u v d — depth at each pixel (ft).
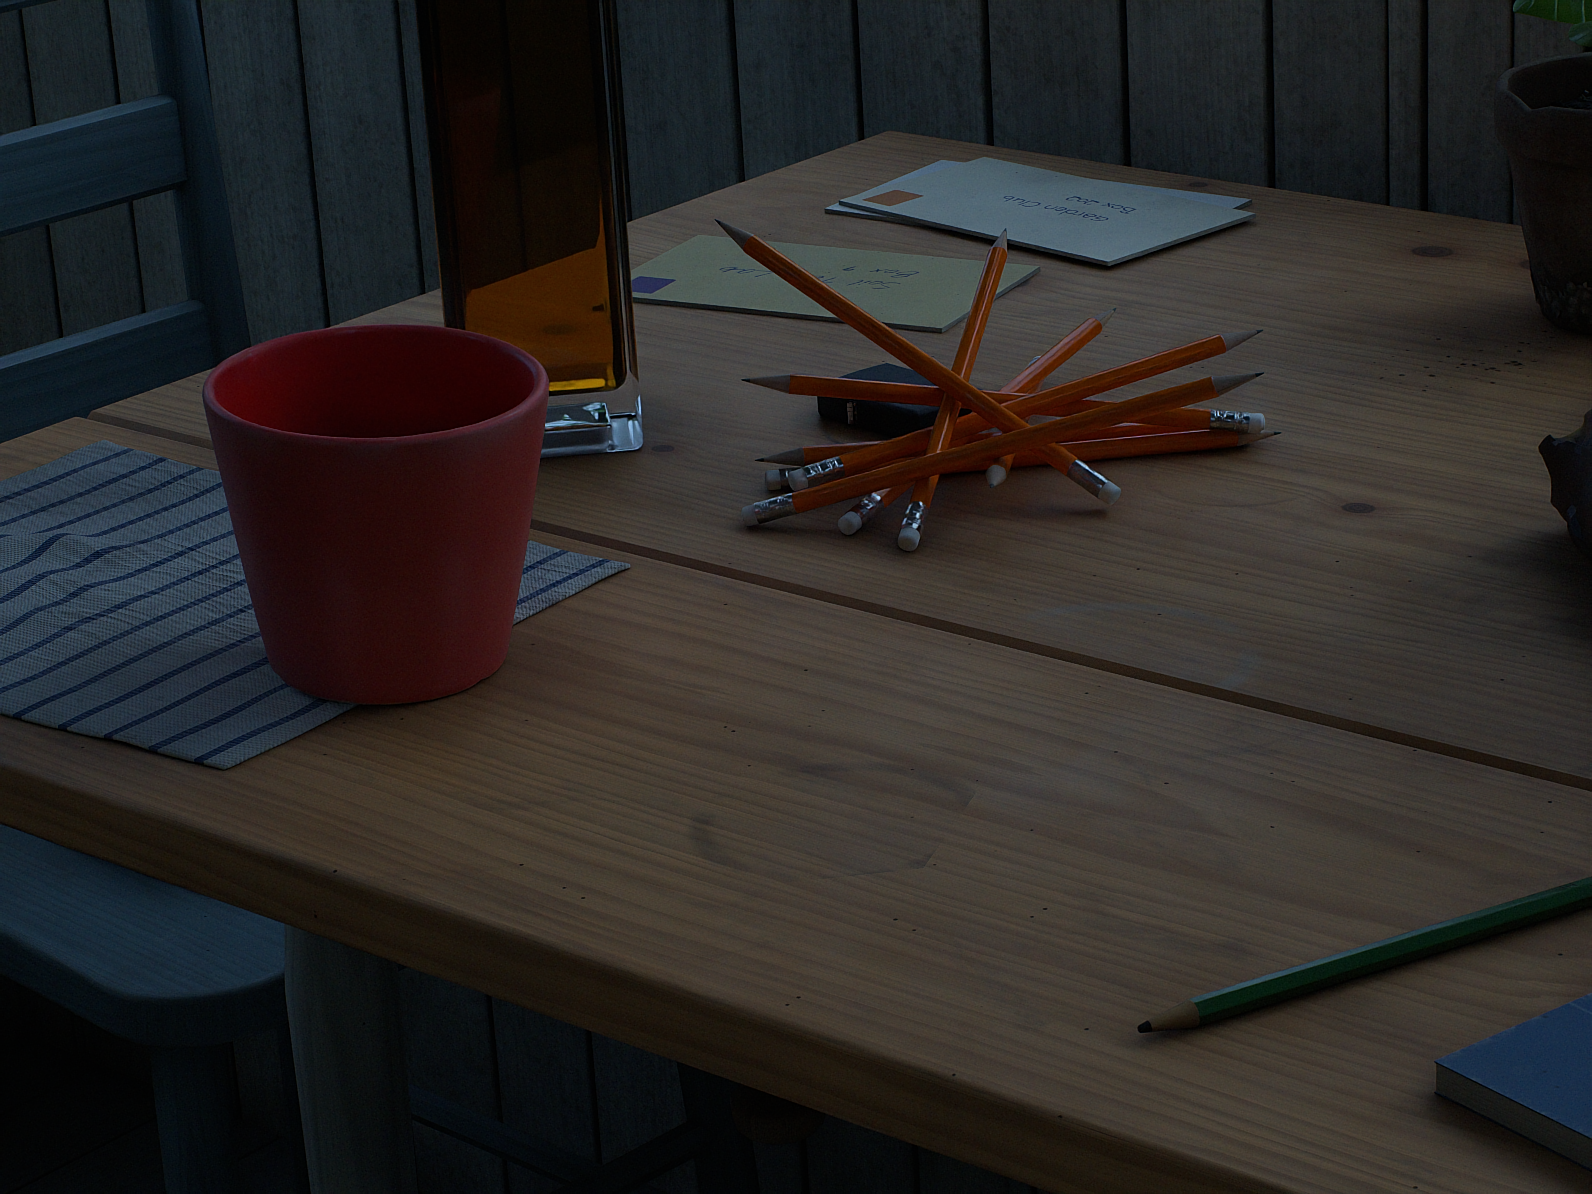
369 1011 5.400
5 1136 8.592
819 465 4.637
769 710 4.096
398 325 4.297
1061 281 5.472
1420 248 5.524
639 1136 7.737
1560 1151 3.149
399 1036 5.460
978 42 6.359
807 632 4.293
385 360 4.303
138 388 6.985
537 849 3.810
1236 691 4.070
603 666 4.236
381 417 4.318
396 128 7.307
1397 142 5.902
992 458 4.543
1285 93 6.005
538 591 4.444
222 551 4.632
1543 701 4.000
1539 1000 3.398
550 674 4.224
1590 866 3.637
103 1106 8.697
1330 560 4.406
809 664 4.207
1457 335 5.144
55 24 7.857
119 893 6.142
